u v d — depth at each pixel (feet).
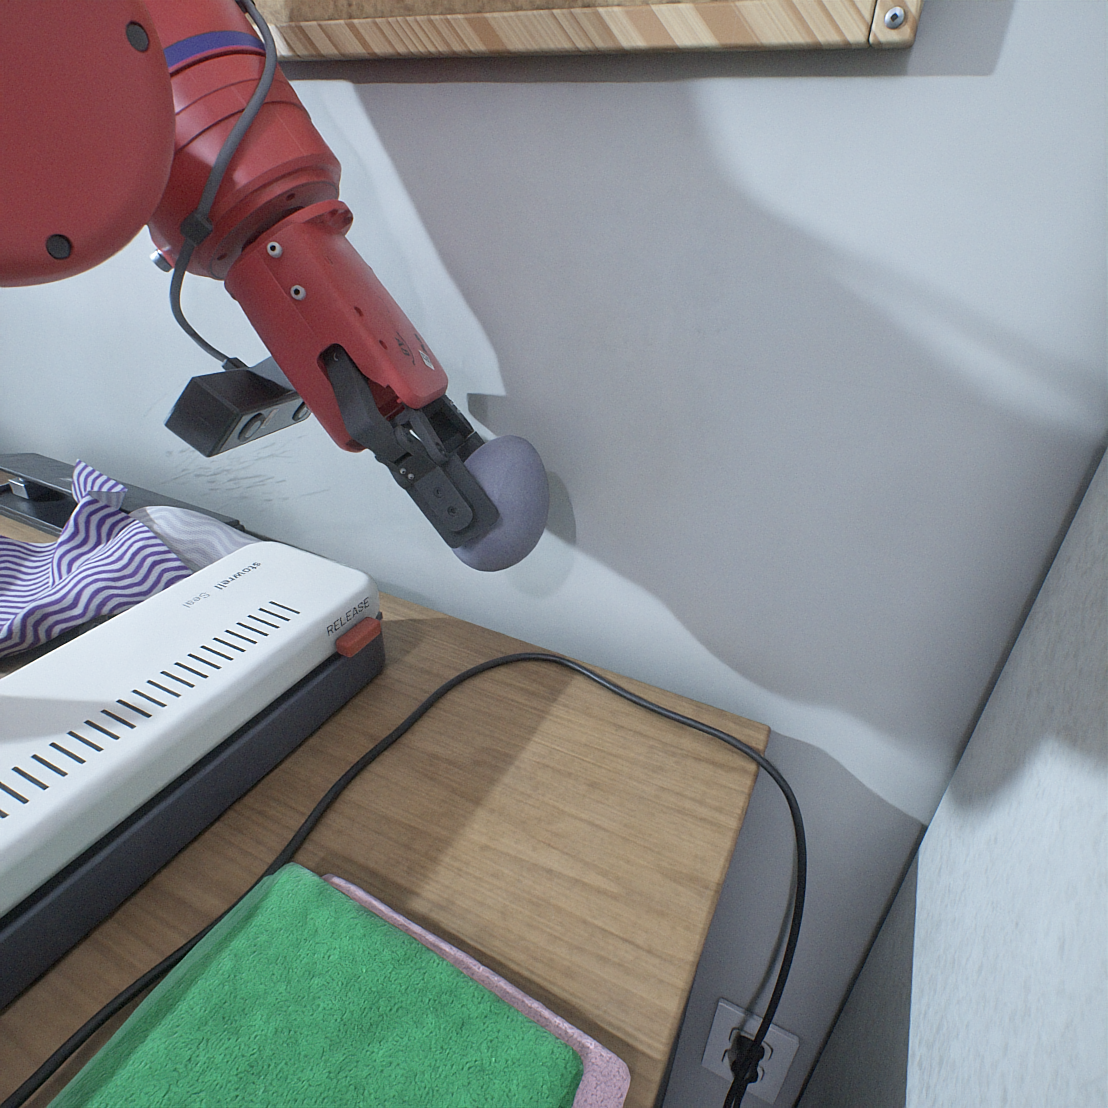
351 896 1.012
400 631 1.673
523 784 1.284
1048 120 0.882
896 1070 1.119
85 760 1.002
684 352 1.228
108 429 2.166
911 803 1.424
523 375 1.398
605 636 1.605
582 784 1.288
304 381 1.065
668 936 1.044
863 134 0.975
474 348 1.423
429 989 0.879
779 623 1.380
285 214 1.167
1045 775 0.849
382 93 1.272
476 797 1.256
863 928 1.637
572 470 1.445
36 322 2.091
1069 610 0.930
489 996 0.871
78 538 1.662
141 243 1.735
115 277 1.836
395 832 1.187
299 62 1.321
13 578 1.786
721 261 1.133
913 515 1.171
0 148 0.534
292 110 1.052
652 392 1.288
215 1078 0.796
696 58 1.026
